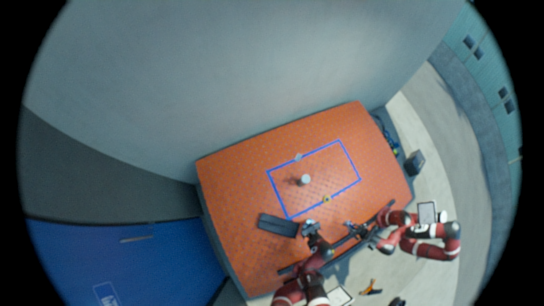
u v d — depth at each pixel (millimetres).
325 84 1056
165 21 277
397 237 567
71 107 212
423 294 906
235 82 718
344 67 916
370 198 1055
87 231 279
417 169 1692
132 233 626
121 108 452
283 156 1199
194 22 340
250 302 1368
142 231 731
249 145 1237
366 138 1248
